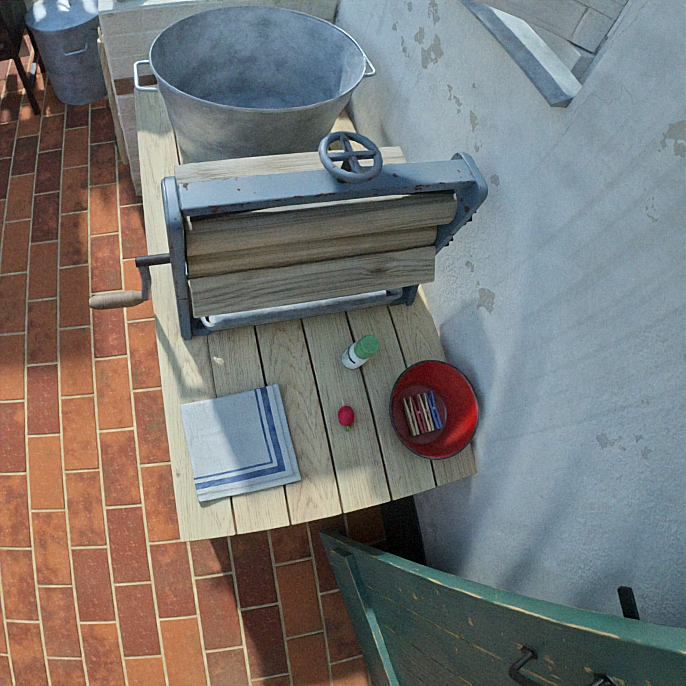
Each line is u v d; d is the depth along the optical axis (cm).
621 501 33.6
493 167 58.6
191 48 96.2
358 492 64.6
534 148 49.1
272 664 89.3
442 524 77.4
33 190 170.5
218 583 102.4
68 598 100.0
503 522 57.2
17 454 121.1
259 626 95.5
